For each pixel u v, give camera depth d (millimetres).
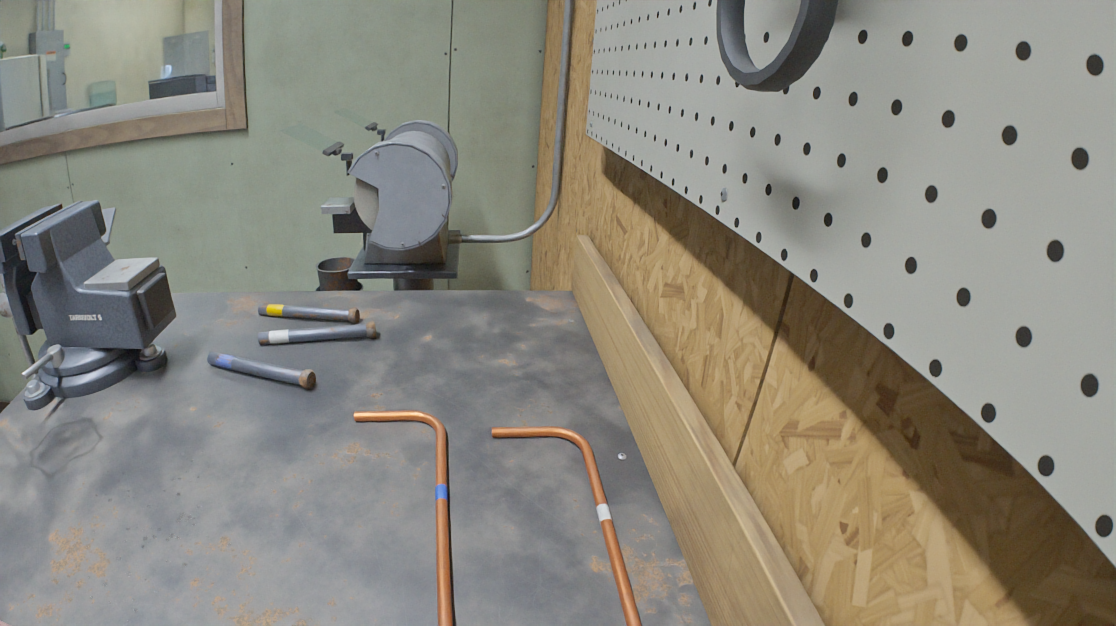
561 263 988
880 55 153
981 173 117
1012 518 123
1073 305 89
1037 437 98
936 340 139
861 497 204
